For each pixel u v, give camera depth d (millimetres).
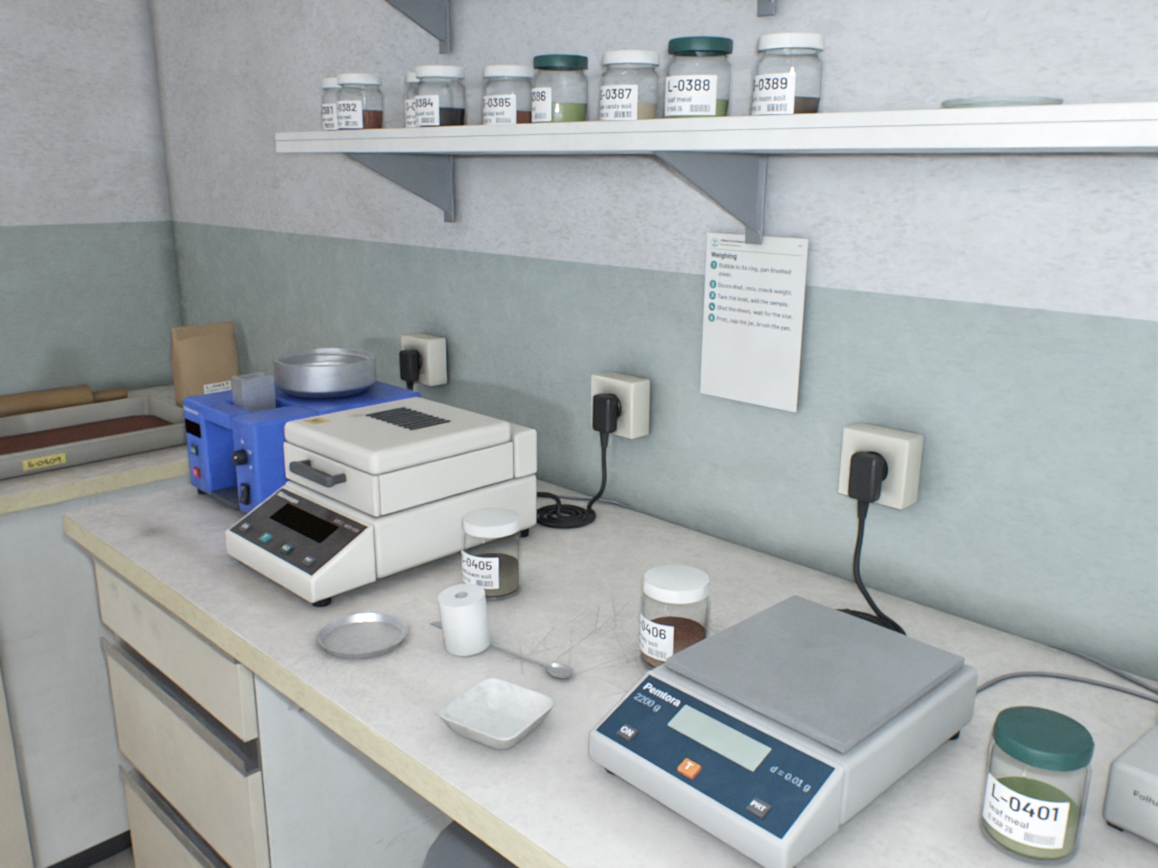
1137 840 729
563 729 867
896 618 1086
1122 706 912
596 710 898
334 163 1822
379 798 1323
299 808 1229
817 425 1188
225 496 1412
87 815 1871
